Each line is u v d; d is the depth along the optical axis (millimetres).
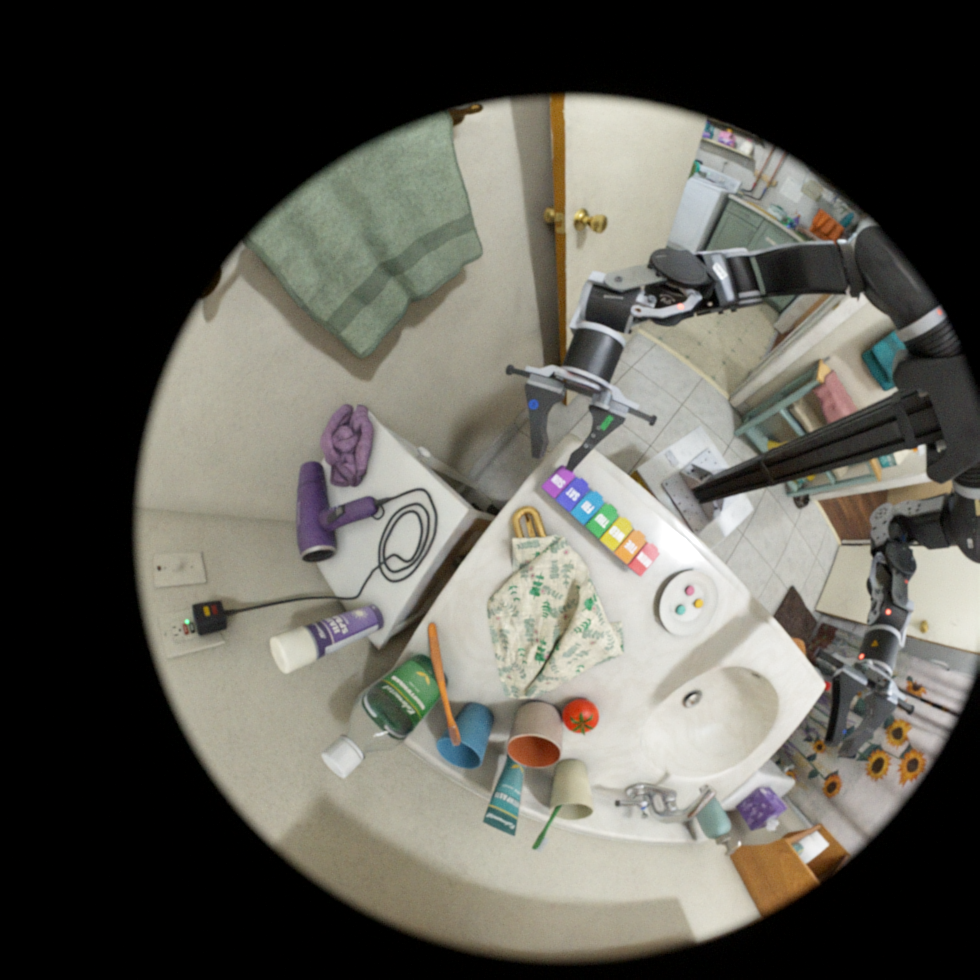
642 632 314
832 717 101
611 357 187
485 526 502
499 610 308
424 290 239
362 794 102
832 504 1144
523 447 1156
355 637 257
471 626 315
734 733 380
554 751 253
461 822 149
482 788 216
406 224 111
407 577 333
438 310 355
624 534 294
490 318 492
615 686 311
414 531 340
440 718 297
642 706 309
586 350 181
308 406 253
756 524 1139
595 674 312
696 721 441
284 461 261
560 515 320
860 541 939
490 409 849
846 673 113
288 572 261
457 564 997
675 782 299
